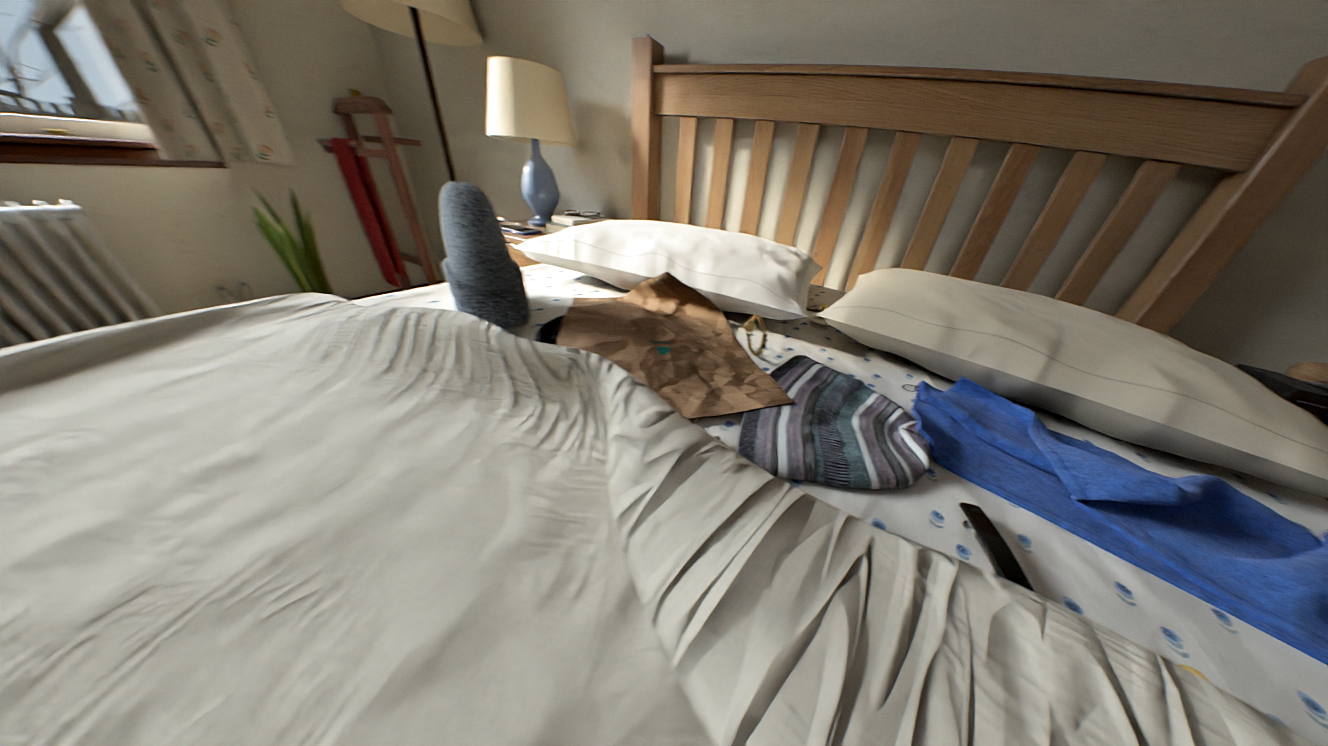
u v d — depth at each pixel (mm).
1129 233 610
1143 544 243
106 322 1012
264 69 1152
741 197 993
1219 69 502
